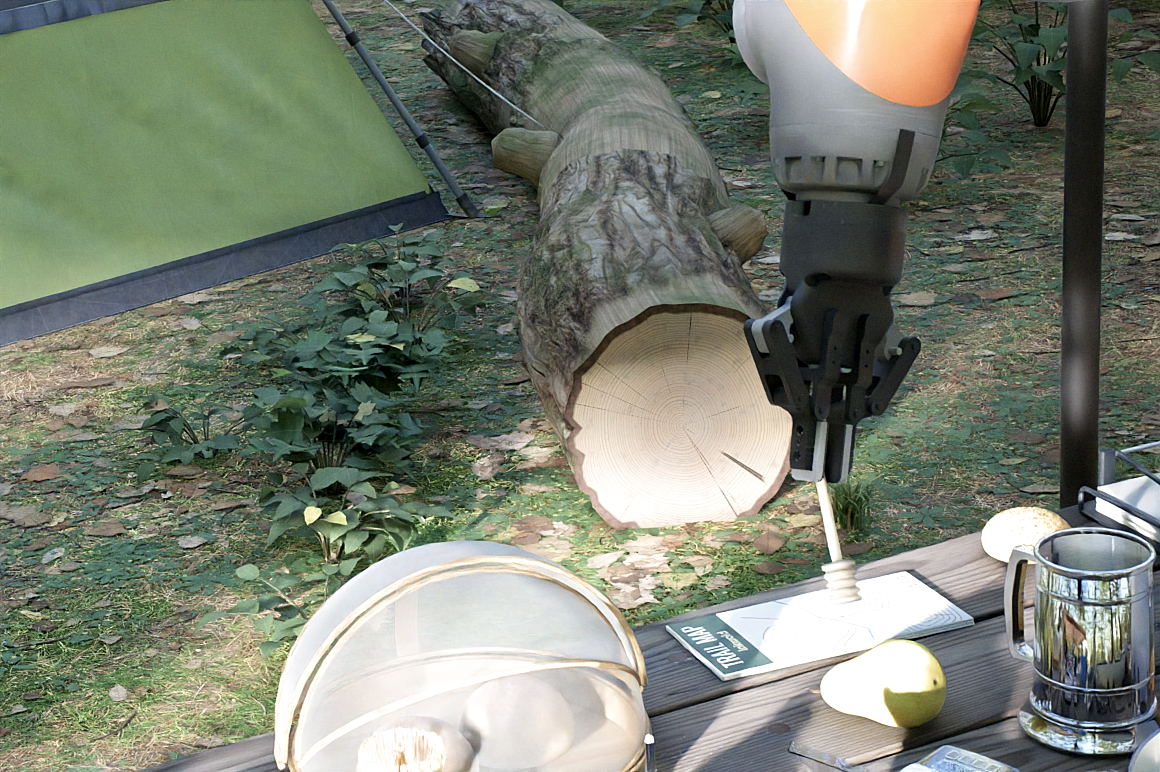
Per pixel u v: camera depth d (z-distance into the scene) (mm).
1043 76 6031
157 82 5719
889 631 2099
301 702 1995
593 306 4167
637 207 4495
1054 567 1869
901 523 4135
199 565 4222
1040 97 6187
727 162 6227
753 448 4173
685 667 2080
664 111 5399
